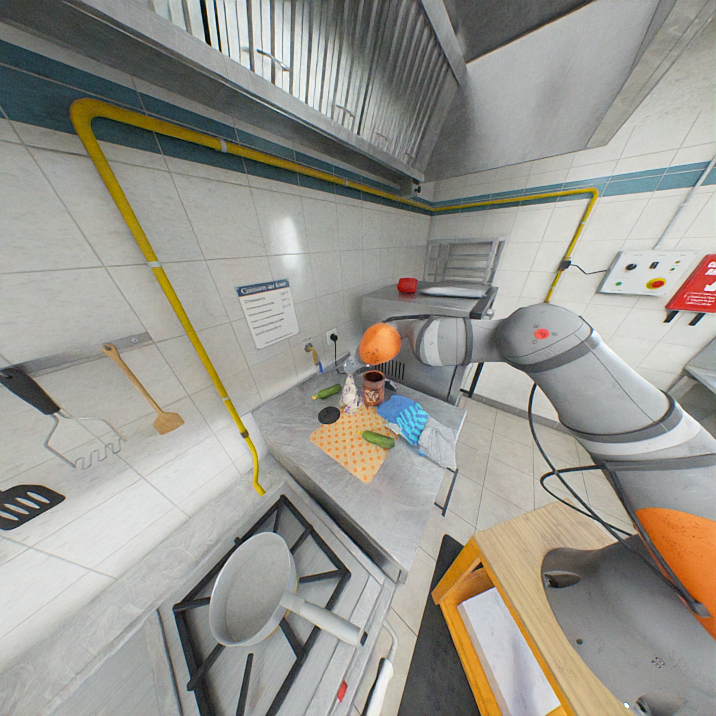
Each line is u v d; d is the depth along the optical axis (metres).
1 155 0.324
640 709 0.347
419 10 0.627
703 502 0.246
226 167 0.551
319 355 1.079
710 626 0.238
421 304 0.879
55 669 0.484
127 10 0.305
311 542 0.560
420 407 0.869
